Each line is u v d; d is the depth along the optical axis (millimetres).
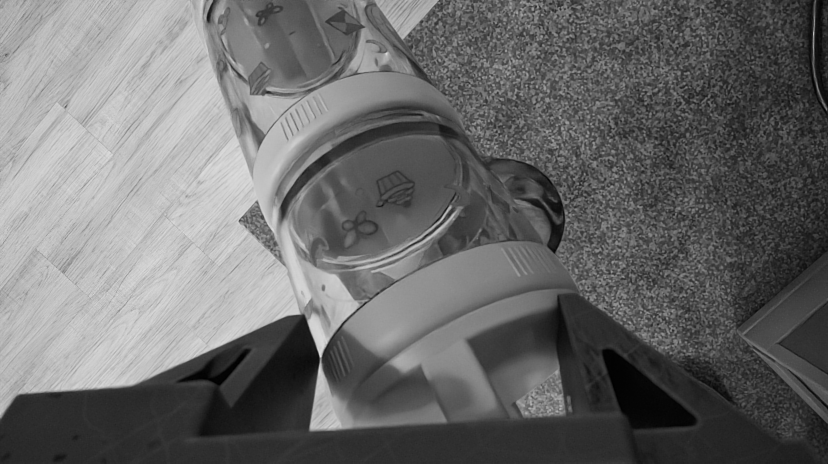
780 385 518
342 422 129
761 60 476
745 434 89
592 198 504
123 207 1487
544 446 66
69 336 1554
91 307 1537
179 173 1462
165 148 1455
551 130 497
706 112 486
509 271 120
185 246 1492
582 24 482
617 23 480
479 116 499
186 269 1501
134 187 1476
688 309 513
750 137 486
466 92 497
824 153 484
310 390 125
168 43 1413
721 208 497
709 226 500
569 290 128
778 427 524
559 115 495
